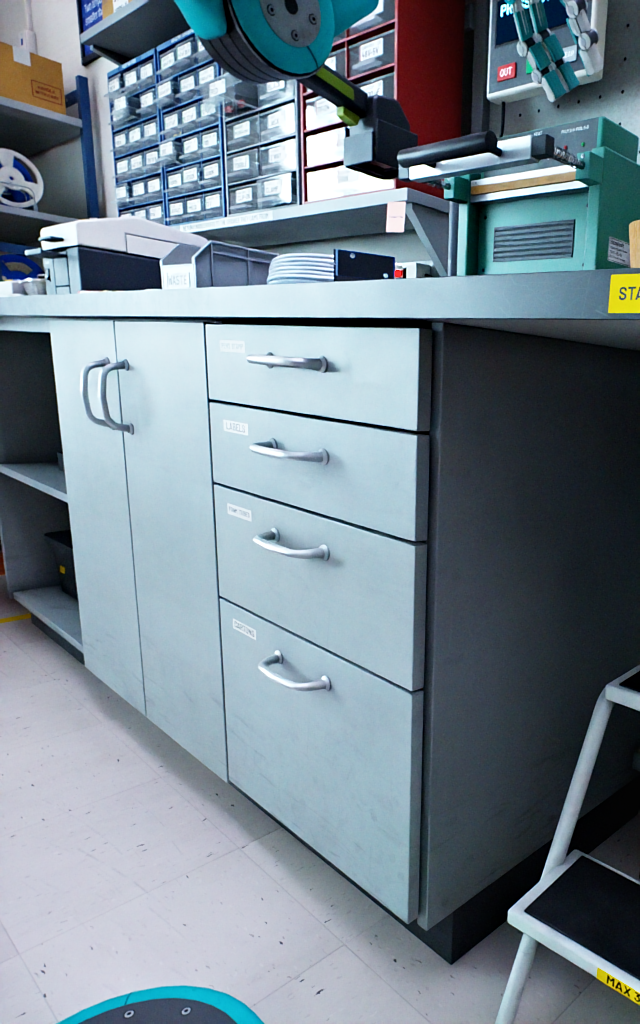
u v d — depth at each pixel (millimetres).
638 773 1318
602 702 869
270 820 1253
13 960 932
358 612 867
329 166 1383
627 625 1168
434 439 765
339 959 972
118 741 1469
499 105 1310
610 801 1251
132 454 1233
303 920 1035
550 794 1087
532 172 960
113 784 1323
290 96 1528
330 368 828
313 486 888
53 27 2577
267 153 1515
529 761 1023
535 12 760
